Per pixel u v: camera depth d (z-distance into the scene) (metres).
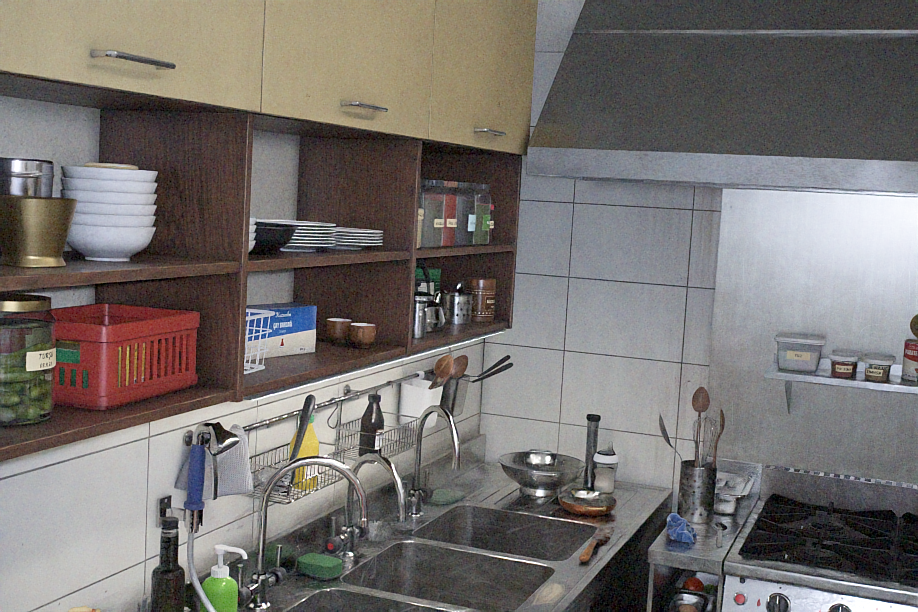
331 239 2.475
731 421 3.696
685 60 3.262
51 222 1.605
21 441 1.510
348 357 2.416
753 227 3.632
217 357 1.978
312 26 2.061
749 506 3.483
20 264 1.601
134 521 2.239
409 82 2.464
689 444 3.758
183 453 2.373
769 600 2.913
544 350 3.923
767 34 3.256
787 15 3.293
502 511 3.403
